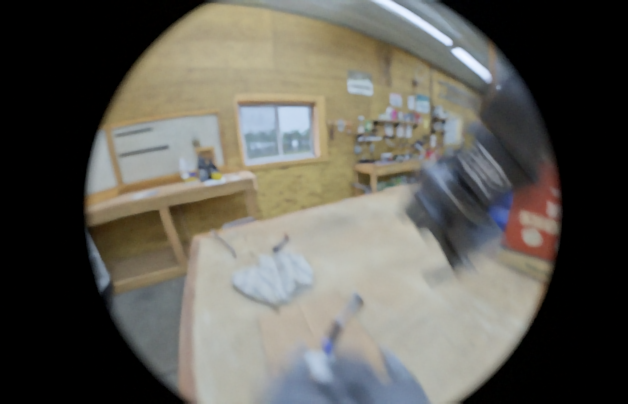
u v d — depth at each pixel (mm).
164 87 1742
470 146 132
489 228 150
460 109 5205
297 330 373
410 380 108
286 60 2376
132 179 1787
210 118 2084
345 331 365
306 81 2622
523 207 408
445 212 169
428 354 296
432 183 186
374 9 2111
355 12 2208
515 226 442
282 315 412
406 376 114
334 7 2092
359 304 438
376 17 2316
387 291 470
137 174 1806
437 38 2622
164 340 1121
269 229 872
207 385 252
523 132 78
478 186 125
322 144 3057
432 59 3721
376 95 3355
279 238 785
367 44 2925
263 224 931
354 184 3514
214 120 2116
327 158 3182
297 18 2224
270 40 2172
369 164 3143
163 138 1866
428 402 81
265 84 2350
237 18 1861
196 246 738
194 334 354
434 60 3765
